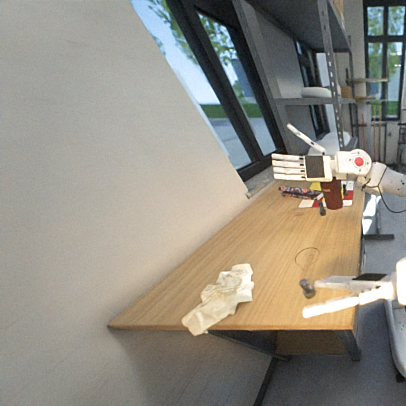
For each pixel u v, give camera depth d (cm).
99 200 34.9
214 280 43.9
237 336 61.2
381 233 190.4
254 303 38.7
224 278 40.8
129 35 39.5
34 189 28.3
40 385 28.6
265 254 51.2
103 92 35.6
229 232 60.2
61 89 30.8
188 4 60.2
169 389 46.5
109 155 36.3
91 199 34.0
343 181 96.8
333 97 89.4
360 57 257.8
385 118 313.0
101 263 35.1
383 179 50.2
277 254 51.1
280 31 104.4
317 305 23.1
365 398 84.9
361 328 111.1
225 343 64.0
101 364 35.0
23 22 27.5
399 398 84.7
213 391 59.1
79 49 32.7
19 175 27.1
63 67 31.0
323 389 87.8
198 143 54.8
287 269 46.5
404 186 48.9
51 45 29.9
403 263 27.8
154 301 39.5
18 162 27.0
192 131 53.0
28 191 27.8
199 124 55.2
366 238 181.0
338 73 270.7
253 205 75.9
